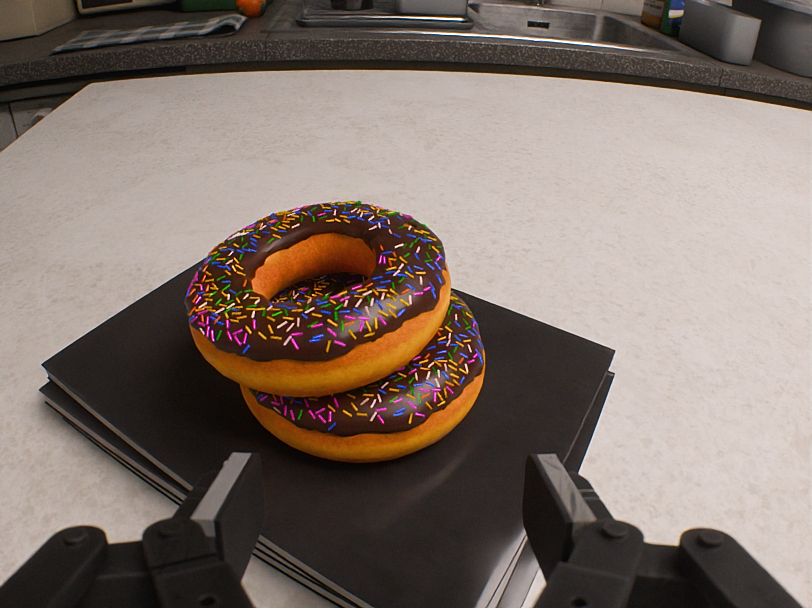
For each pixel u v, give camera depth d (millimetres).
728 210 478
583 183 499
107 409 228
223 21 896
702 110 748
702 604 93
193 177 479
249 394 215
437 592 173
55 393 244
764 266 402
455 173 501
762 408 280
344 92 693
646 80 957
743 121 730
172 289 299
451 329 231
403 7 943
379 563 181
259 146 539
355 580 176
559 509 115
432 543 188
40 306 326
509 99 700
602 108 700
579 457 242
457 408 212
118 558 98
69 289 341
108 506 219
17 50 913
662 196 489
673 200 484
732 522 223
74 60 826
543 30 1333
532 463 141
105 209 430
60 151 534
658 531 221
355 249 232
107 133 573
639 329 332
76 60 826
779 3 933
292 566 195
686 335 329
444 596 172
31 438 243
